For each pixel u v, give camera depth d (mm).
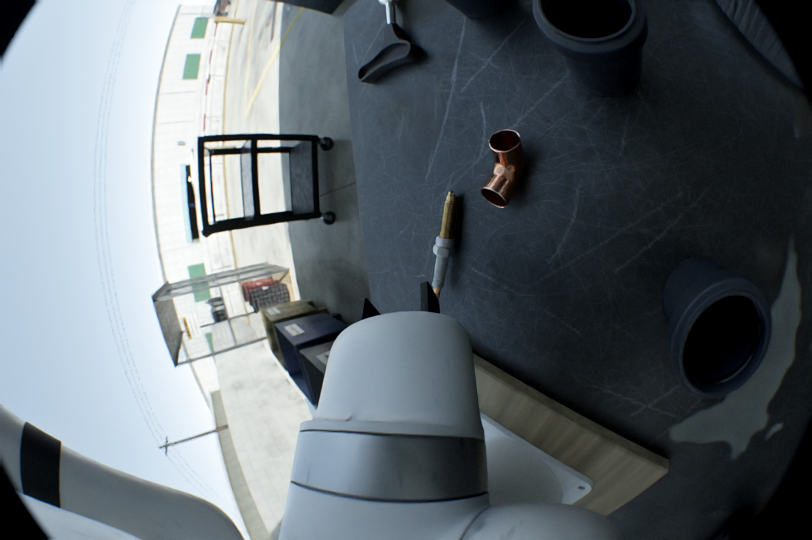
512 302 156
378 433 65
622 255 100
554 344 137
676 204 73
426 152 184
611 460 94
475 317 181
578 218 115
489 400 166
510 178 126
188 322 2464
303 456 66
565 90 100
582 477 107
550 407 132
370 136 228
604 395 112
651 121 72
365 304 146
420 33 156
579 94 96
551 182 122
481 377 169
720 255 56
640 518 70
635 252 94
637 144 81
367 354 99
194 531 68
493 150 119
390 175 219
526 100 119
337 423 69
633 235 93
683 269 68
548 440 131
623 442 94
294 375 2178
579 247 118
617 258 102
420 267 214
